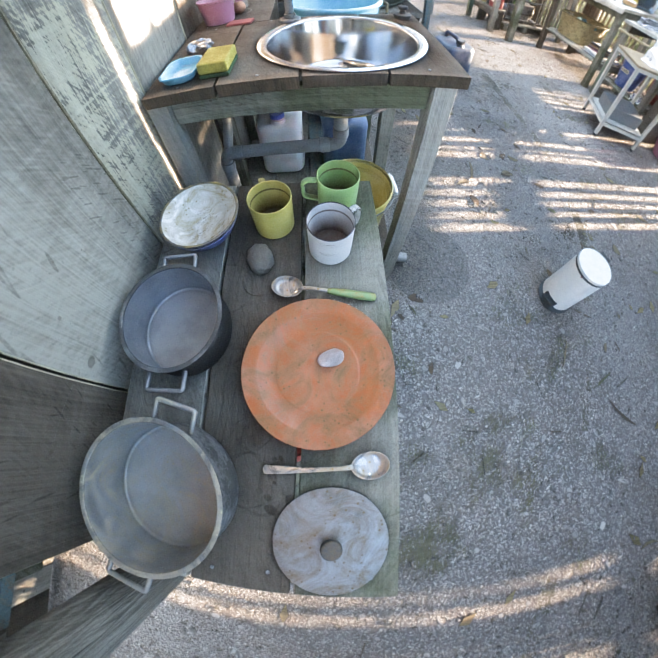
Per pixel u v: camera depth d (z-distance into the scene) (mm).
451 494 743
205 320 533
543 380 875
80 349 395
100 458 342
